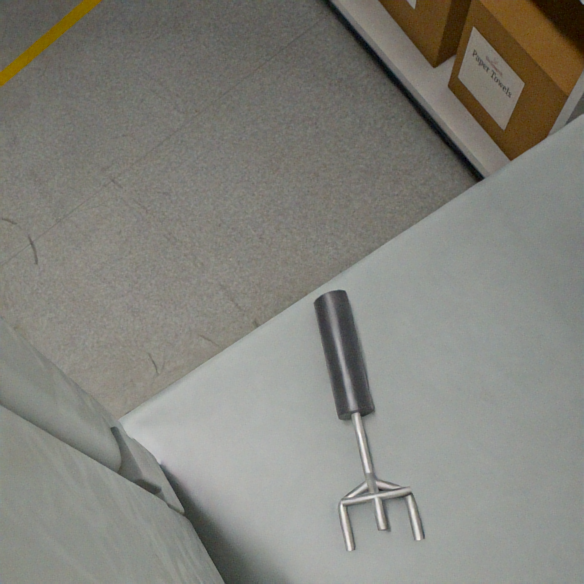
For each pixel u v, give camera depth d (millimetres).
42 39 1662
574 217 392
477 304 406
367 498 393
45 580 130
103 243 1525
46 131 1623
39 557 134
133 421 479
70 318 1532
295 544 427
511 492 386
